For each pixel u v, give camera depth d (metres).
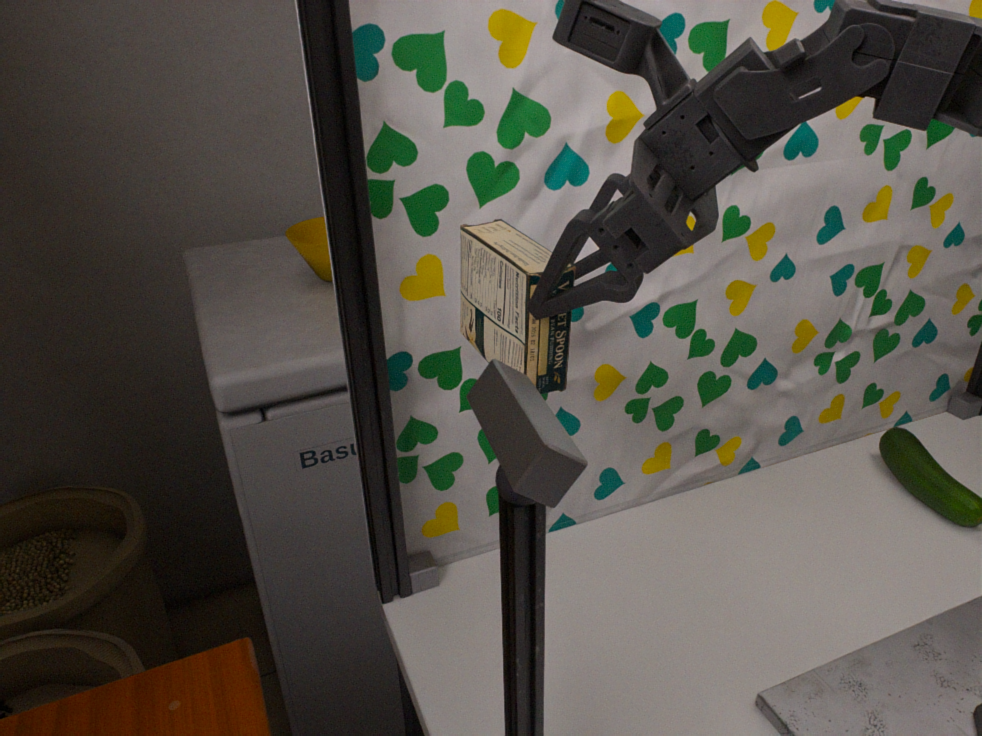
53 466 1.427
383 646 1.135
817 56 0.328
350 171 0.526
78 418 1.409
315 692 1.114
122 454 1.476
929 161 0.790
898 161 0.772
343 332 0.593
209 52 1.248
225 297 1.071
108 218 1.288
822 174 0.738
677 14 0.601
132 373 1.417
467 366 0.666
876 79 0.327
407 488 0.698
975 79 0.330
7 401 1.342
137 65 1.212
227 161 1.332
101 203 1.273
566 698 0.612
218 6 1.226
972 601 0.679
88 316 1.341
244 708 0.564
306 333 0.950
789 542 0.778
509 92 0.573
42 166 1.214
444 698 0.614
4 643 1.062
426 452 0.689
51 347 1.336
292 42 1.296
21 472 1.406
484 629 0.680
